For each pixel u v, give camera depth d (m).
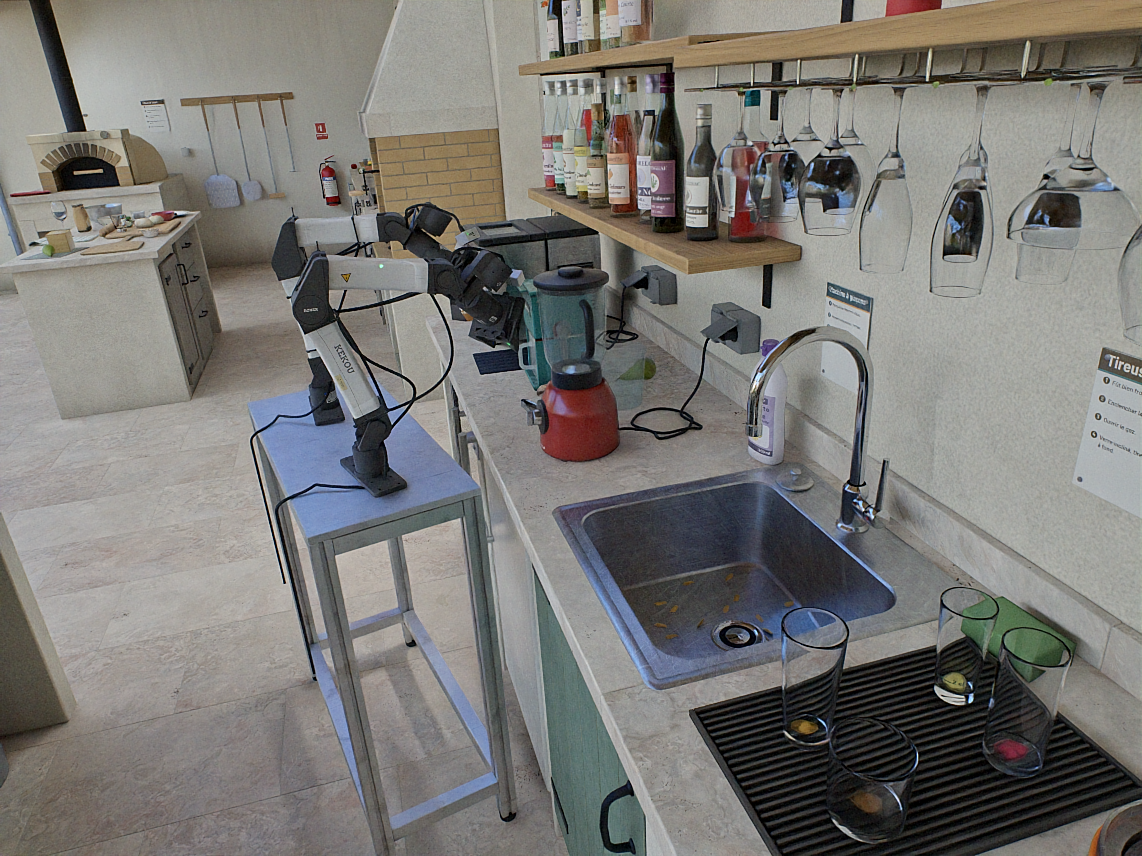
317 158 8.383
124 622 2.697
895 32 0.748
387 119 3.860
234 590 2.836
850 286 1.376
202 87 7.858
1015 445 1.075
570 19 2.199
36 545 3.217
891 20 0.751
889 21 0.754
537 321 1.903
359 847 1.835
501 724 1.760
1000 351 1.074
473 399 1.958
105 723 2.256
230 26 7.734
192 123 7.949
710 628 1.358
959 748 0.869
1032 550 1.076
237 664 2.460
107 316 4.397
